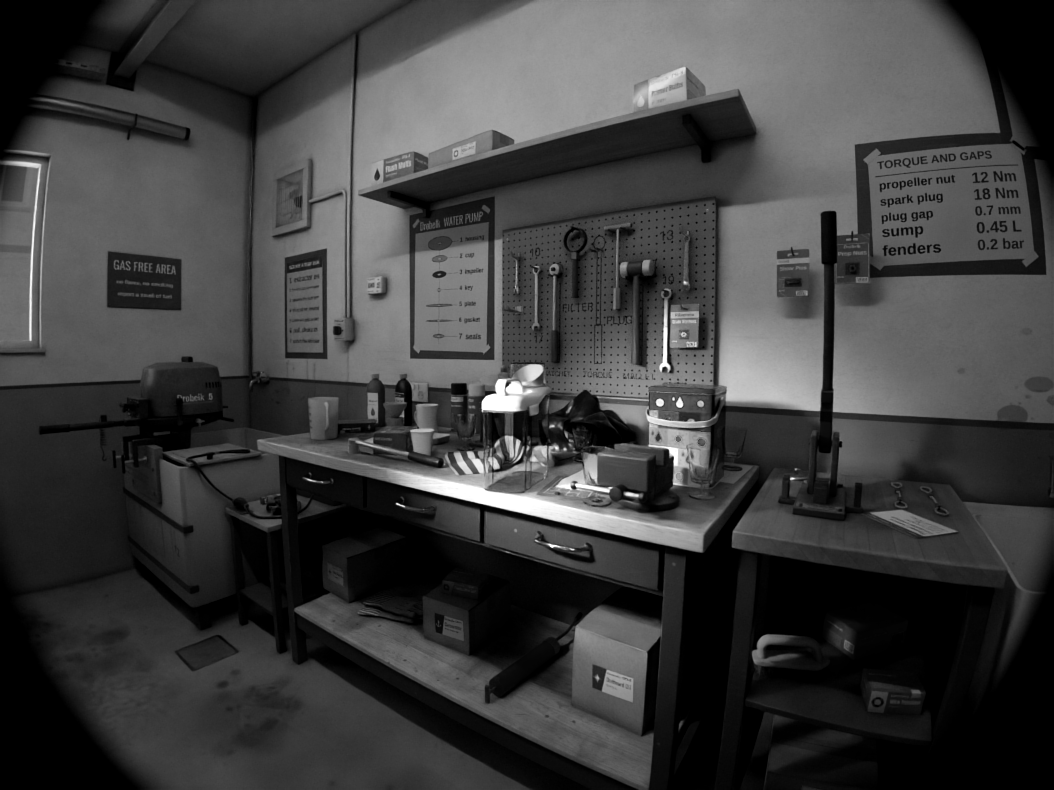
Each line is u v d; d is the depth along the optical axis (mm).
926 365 1180
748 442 1446
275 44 2452
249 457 2163
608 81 1646
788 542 839
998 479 1086
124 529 2502
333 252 2546
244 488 2144
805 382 1353
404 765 1354
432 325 2158
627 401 1658
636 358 1566
